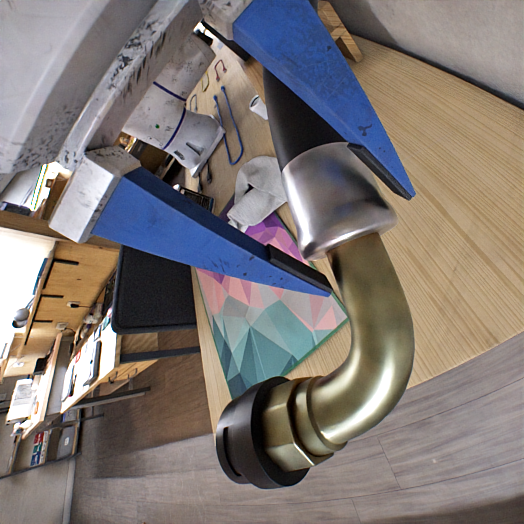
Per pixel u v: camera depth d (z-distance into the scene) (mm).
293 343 297
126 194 57
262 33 55
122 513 1478
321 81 62
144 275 498
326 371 256
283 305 333
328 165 87
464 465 560
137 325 419
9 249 973
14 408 1674
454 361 184
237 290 408
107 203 56
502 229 199
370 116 69
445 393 678
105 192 54
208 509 1022
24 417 1708
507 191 207
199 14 58
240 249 71
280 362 297
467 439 585
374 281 76
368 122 70
